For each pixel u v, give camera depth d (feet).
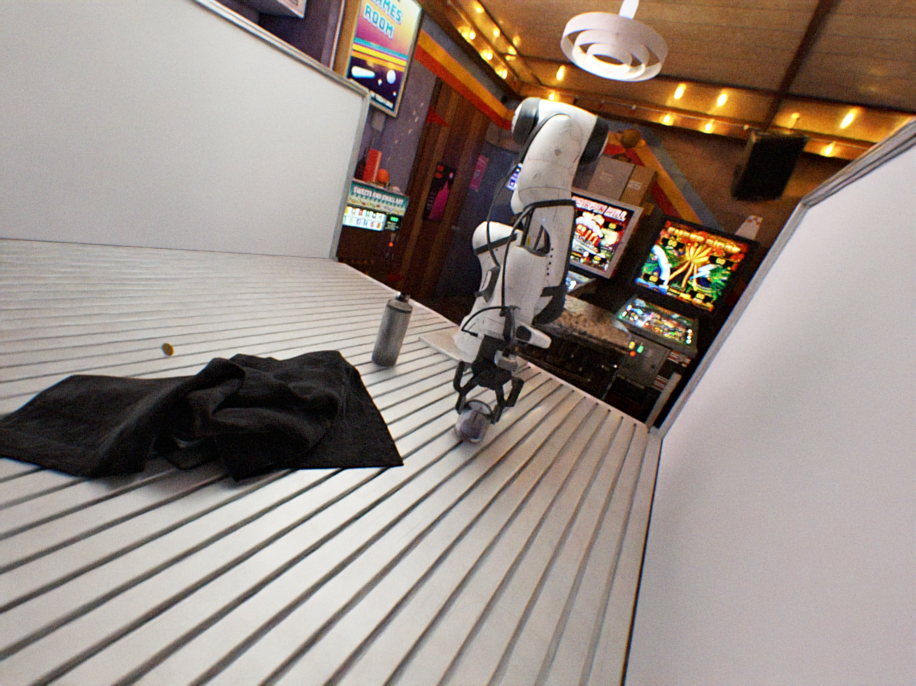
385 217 10.698
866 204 1.695
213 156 3.855
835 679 0.619
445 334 4.143
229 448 1.662
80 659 1.027
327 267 5.207
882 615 0.601
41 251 2.985
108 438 1.567
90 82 2.960
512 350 2.374
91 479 1.485
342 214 5.419
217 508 1.551
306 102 4.357
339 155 5.010
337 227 5.454
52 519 1.311
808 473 1.006
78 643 1.034
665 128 12.414
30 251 2.936
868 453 0.829
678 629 1.234
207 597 1.229
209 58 3.478
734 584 1.060
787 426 1.268
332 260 5.603
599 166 11.929
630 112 12.540
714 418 2.214
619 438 3.291
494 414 2.488
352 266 10.573
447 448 2.365
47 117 2.866
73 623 1.067
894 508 0.688
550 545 1.912
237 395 1.852
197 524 1.432
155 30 3.117
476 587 1.570
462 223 16.389
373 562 1.523
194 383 1.663
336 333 3.362
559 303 2.615
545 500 2.217
